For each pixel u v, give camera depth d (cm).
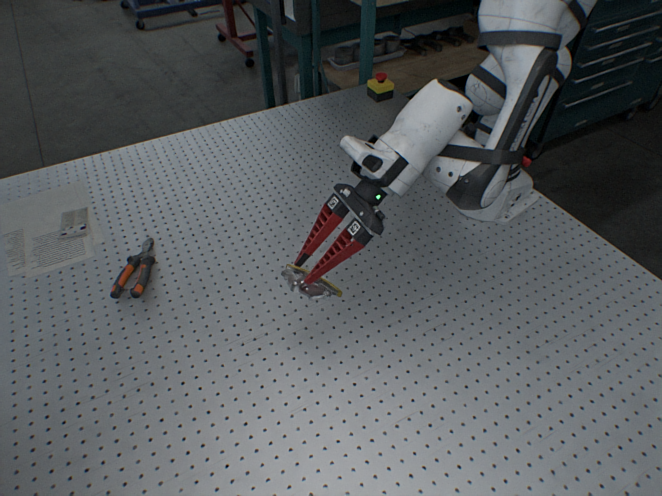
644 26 229.5
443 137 64.4
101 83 348.8
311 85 213.8
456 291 93.6
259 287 95.0
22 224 109.9
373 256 101.0
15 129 301.1
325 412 75.5
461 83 286.5
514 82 60.9
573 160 268.0
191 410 76.0
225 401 77.0
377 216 67.2
